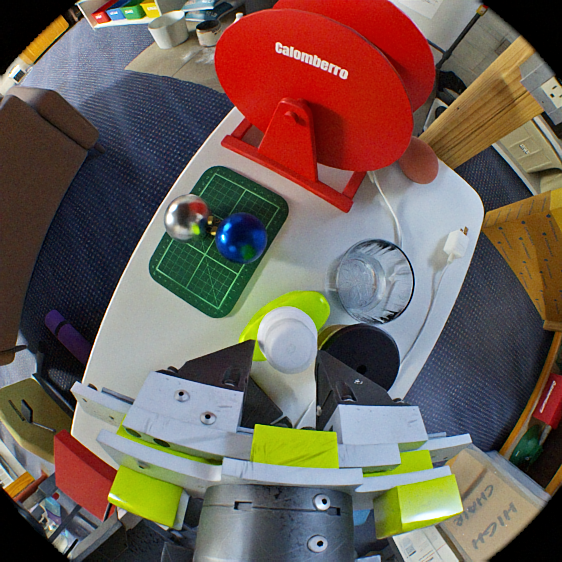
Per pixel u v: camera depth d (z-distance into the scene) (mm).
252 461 64
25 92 439
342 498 62
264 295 323
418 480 68
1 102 282
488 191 1104
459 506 50
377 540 1061
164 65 1058
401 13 109
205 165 322
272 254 324
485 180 1105
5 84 846
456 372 1084
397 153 199
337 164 279
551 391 829
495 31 465
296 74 166
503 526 375
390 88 133
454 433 1082
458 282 332
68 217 1030
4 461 789
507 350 1098
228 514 53
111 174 1041
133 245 1042
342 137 224
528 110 155
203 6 890
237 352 141
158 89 1052
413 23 114
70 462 213
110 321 316
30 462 977
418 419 95
